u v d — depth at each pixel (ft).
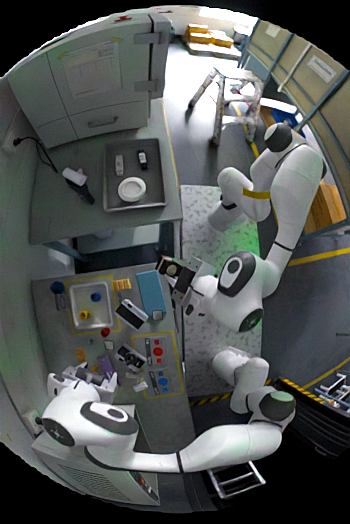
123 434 0.829
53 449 1.097
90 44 1.043
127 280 2.739
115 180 2.942
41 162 2.876
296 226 1.489
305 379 5.449
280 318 5.630
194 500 1.157
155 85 2.100
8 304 1.992
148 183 2.984
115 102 2.306
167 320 2.772
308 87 3.064
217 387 3.314
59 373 2.481
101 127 2.787
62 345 2.558
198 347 3.388
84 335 2.621
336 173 3.538
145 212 2.934
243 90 6.875
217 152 6.133
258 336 3.512
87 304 2.674
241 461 0.805
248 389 2.160
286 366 5.453
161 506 0.940
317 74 2.379
